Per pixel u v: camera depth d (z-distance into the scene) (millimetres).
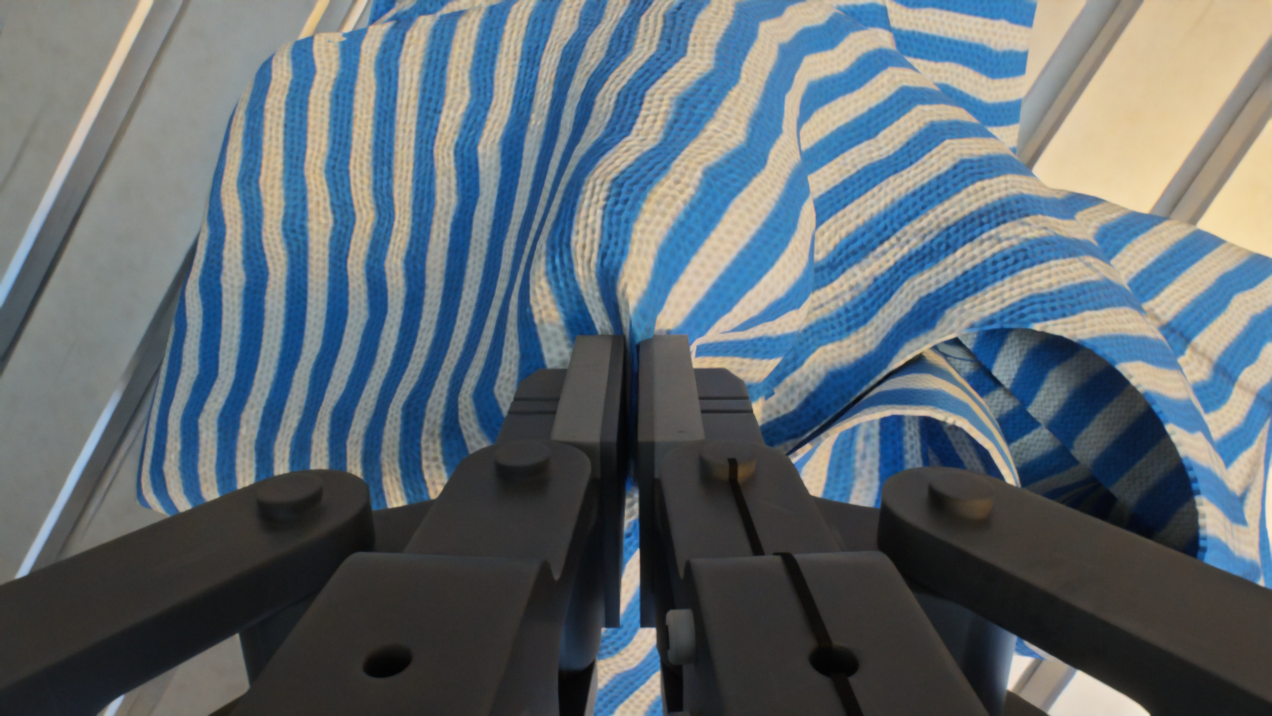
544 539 59
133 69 201
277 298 170
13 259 202
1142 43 179
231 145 171
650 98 126
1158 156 181
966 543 58
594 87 135
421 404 140
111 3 193
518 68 153
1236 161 181
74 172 202
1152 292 158
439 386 139
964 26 175
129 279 200
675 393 88
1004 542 58
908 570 61
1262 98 184
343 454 149
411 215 158
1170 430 116
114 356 202
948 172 147
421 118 158
